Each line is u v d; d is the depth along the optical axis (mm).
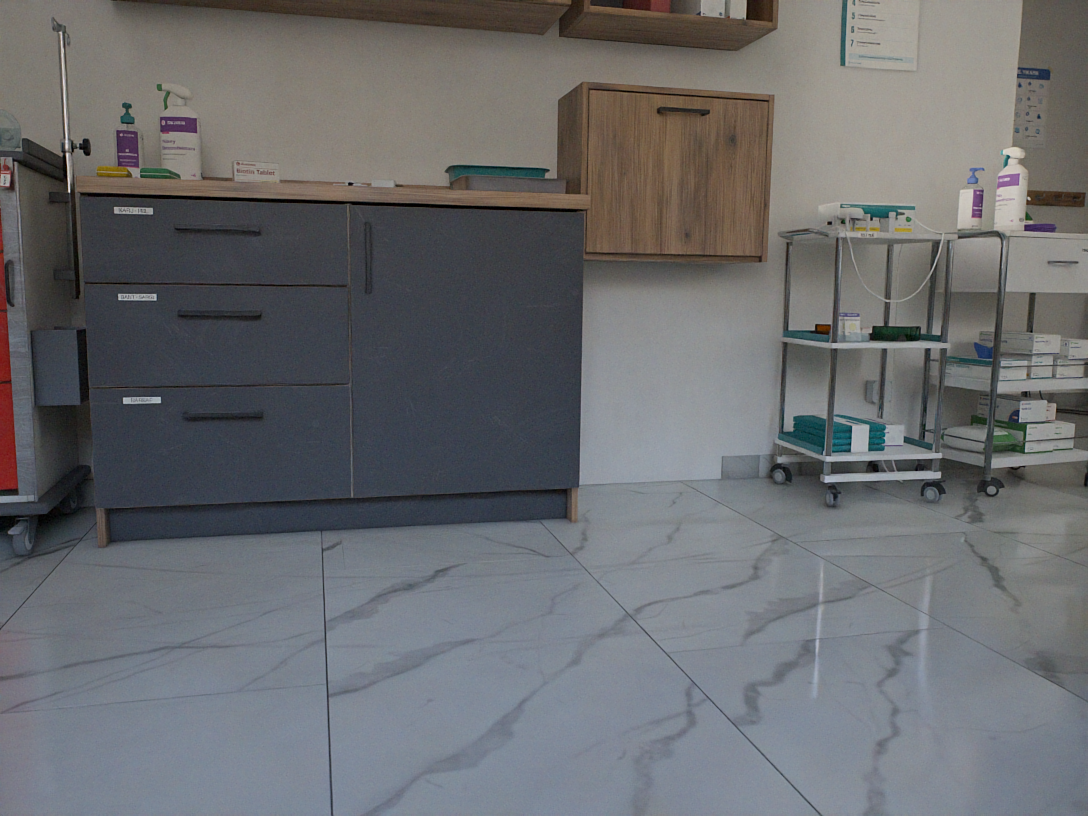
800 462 3194
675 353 3035
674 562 2172
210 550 2223
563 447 2468
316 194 2218
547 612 1829
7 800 1145
